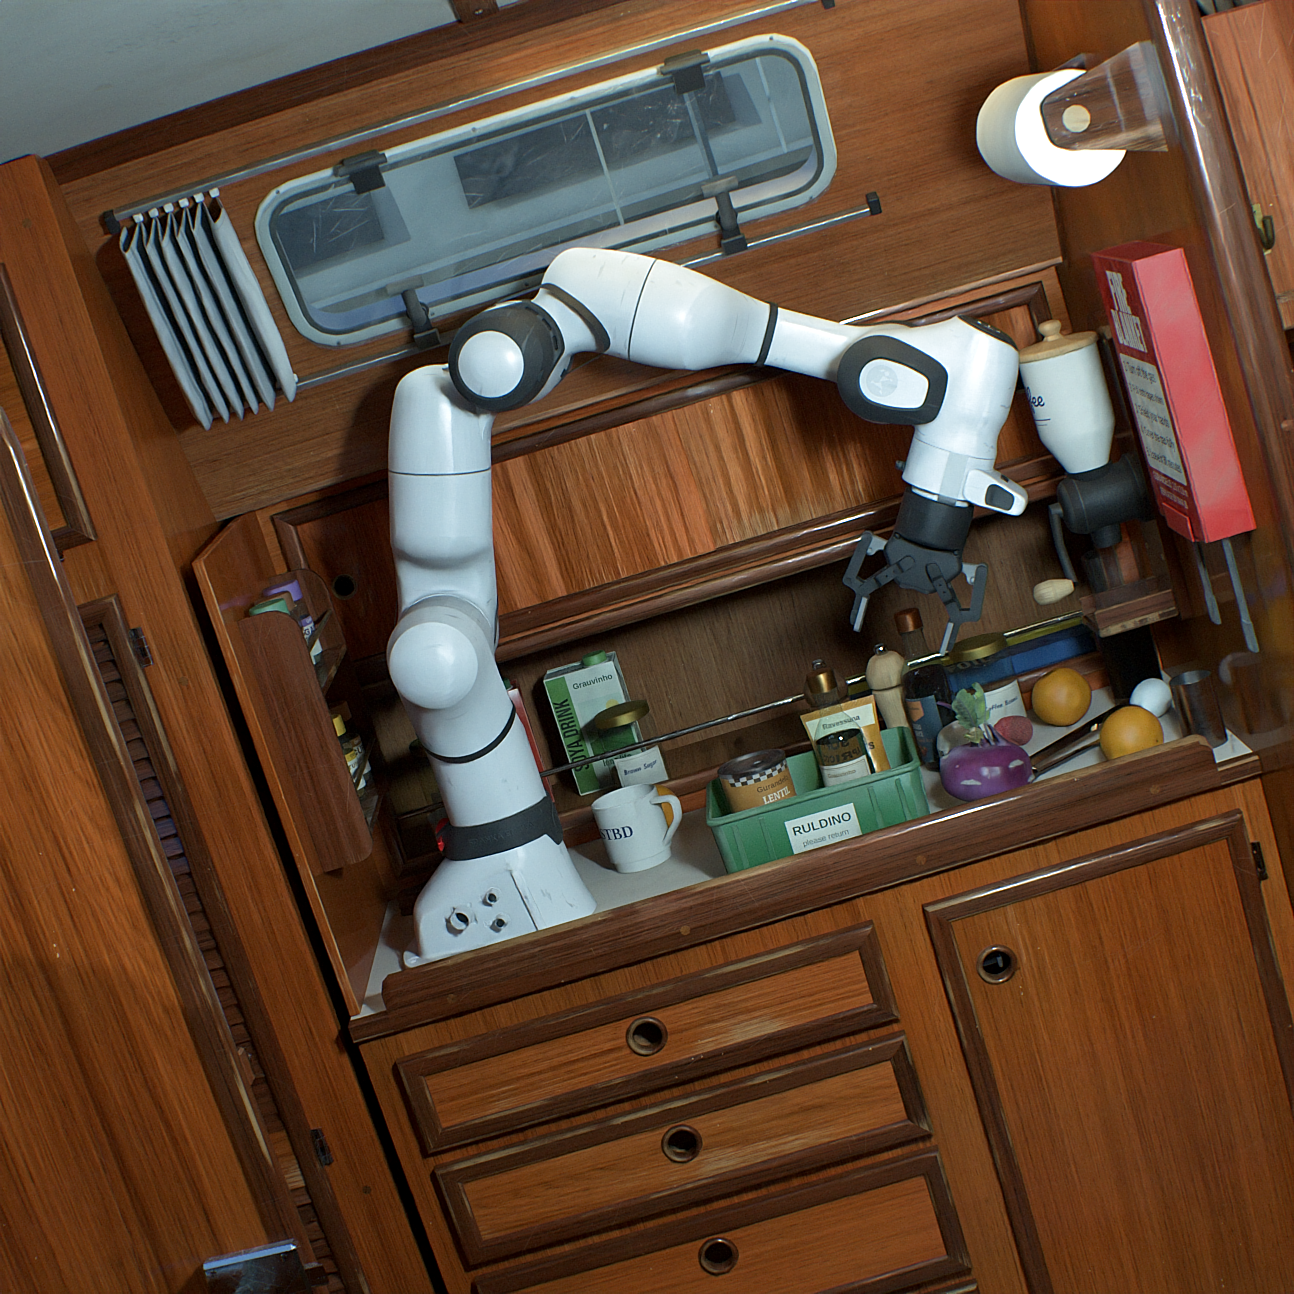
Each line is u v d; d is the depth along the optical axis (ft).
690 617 10.779
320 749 8.768
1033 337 9.639
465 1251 8.872
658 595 9.776
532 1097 8.754
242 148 8.363
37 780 5.788
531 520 9.770
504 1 8.085
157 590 8.436
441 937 9.023
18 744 5.769
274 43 7.668
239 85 8.127
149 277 8.471
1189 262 7.215
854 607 8.580
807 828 8.731
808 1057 8.760
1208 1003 8.682
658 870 9.352
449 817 9.021
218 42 7.415
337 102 8.300
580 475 9.729
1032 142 7.088
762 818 8.719
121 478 8.345
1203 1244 8.903
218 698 8.526
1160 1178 8.840
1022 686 9.832
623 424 9.595
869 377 8.229
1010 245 9.122
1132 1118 8.784
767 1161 8.802
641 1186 8.836
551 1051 8.713
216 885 8.620
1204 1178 8.841
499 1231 8.876
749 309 8.534
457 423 8.578
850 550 9.702
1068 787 8.470
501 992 8.637
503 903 8.935
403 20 7.911
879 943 8.668
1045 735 9.494
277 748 8.714
